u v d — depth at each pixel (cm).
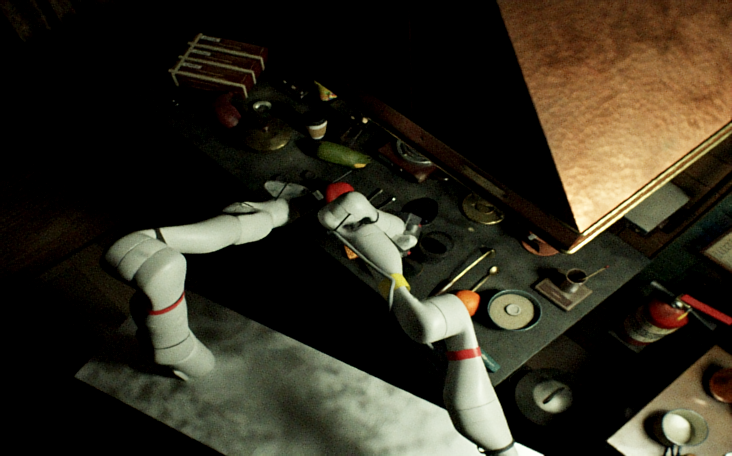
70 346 259.5
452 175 106.2
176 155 245.3
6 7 248.9
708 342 191.5
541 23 89.1
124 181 293.7
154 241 107.8
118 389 168.0
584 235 93.4
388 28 98.6
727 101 101.7
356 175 191.0
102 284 271.6
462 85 95.0
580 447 209.5
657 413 174.4
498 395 249.0
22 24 259.7
